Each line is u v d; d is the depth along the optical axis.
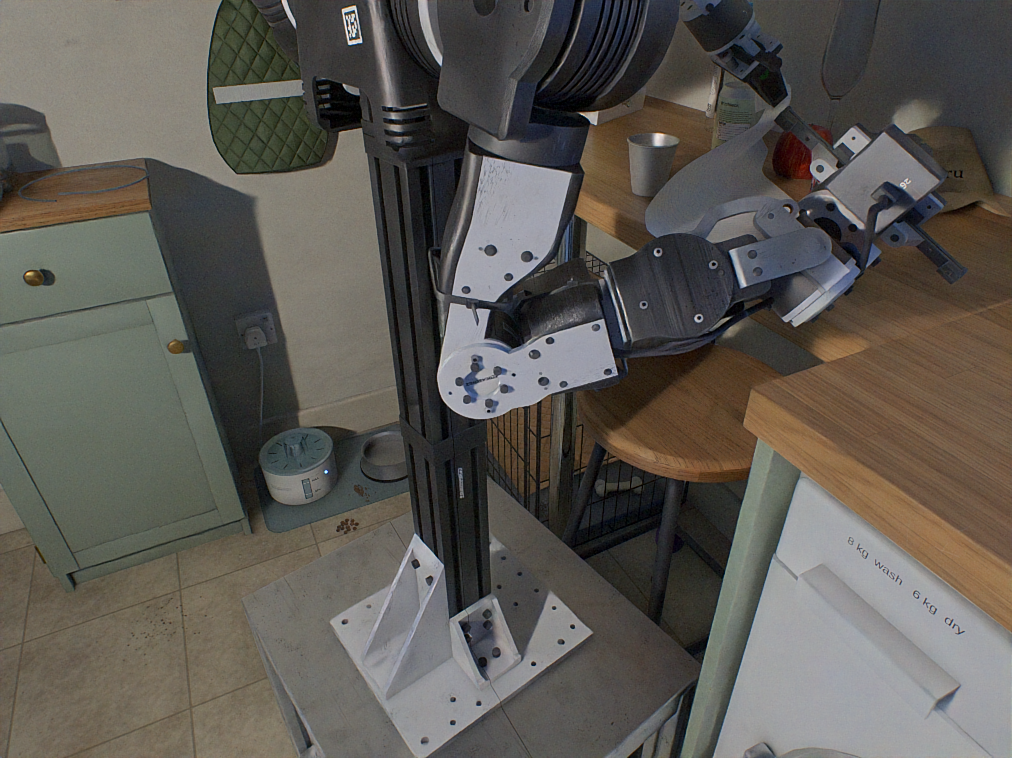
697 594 1.452
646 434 0.866
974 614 0.440
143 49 1.302
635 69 0.346
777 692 0.656
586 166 1.013
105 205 1.129
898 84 0.963
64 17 1.227
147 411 1.342
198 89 1.374
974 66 0.867
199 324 1.614
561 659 0.800
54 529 1.376
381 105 0.417
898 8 0.936
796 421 0.477
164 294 1.251
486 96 0.341
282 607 0.874
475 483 0.695
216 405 1.627
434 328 0.573
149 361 1.294
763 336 1.332
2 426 1.232
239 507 1.547
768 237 0.414
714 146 0.973
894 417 0.476
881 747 0.548
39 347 1.197
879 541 0.495
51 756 1.186
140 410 1.335
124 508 1.425
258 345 1.643
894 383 0.511
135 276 1.204
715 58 0.720
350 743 0.724
